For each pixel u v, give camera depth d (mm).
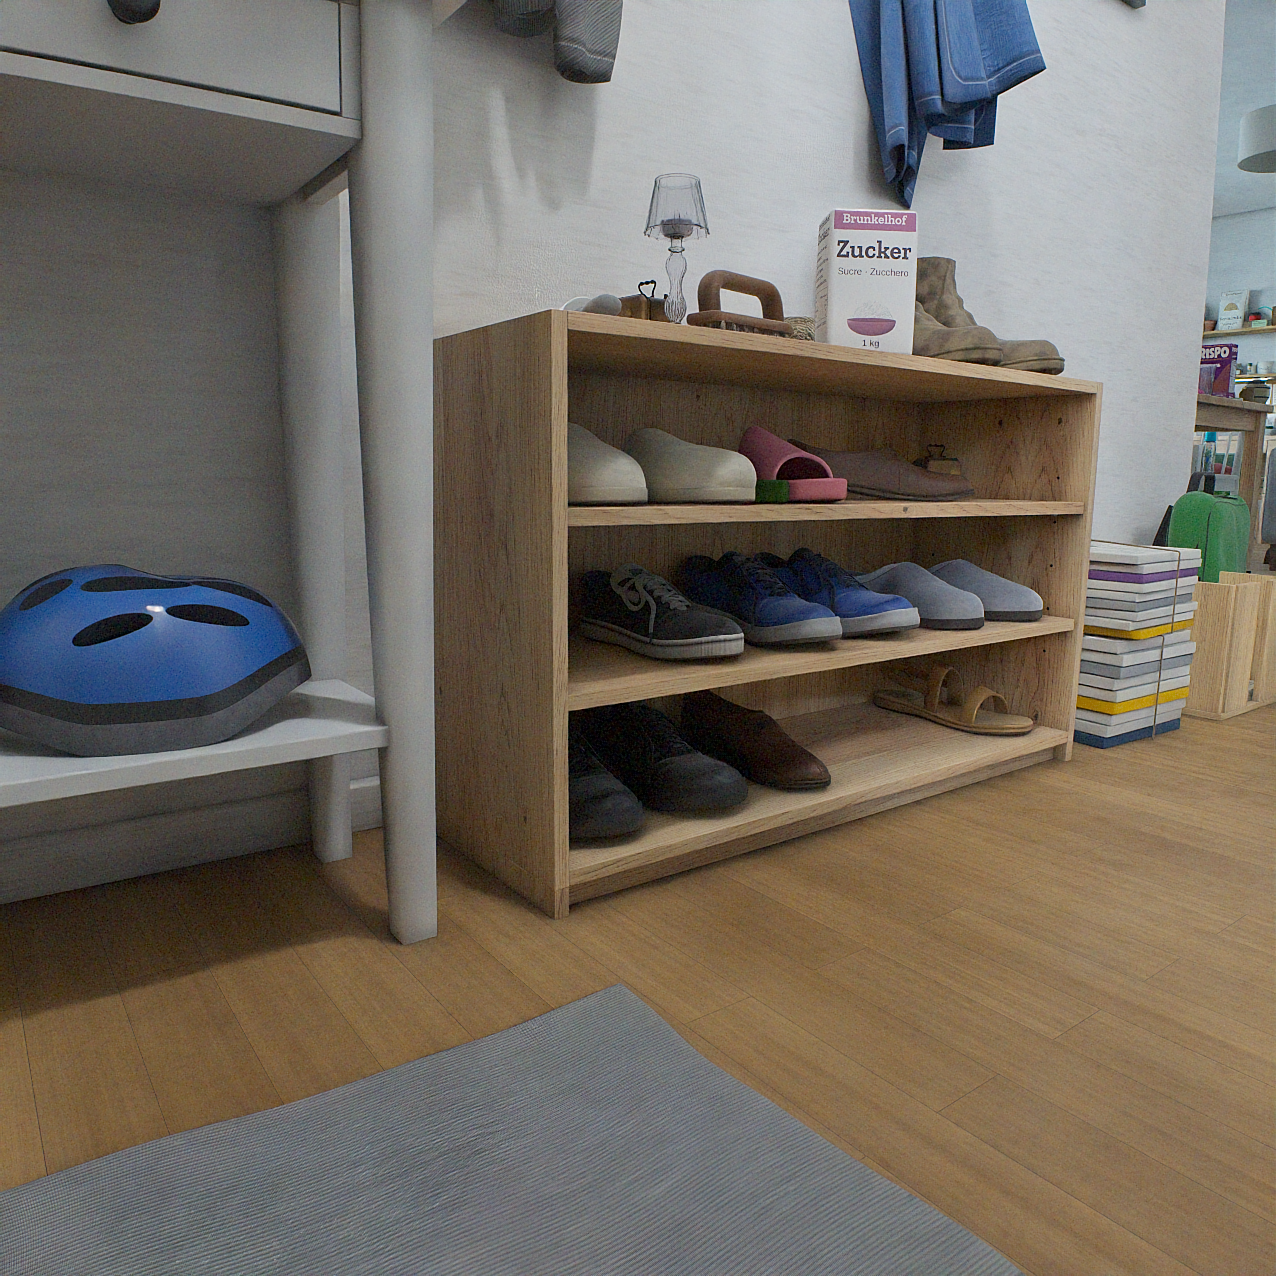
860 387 1307
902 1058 682
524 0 995
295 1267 482
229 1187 537
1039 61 1369
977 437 1477
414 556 790
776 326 1070
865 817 1174
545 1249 499
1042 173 1713
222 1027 709
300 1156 565
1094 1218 527
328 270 921
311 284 913
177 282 921
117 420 909
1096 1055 683
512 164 1109
